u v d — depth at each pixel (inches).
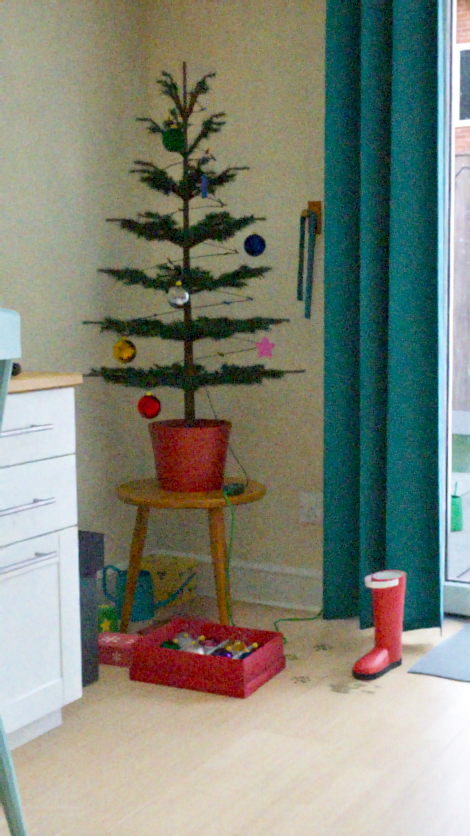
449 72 115.63
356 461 115.23
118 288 125.55
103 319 123.35
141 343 130.03
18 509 80.28
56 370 116.59
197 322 101.62
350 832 72.43
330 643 112.20
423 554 111.89
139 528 114.19
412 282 108.39
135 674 101.57
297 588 124.78
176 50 126.37
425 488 111.37
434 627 112.87
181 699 96.89
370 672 101.08
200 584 131.39
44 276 114.20
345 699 96.48
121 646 105.67
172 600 119.75
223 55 123.38
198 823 73.90
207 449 110.46
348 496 115.15
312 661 106.69
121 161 124.95
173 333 104.57
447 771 81.60
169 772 81.93
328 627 117.67
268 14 120.10
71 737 88.70
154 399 103.24
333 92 109.35
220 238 113.29
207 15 123.90
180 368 118.78
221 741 87.58
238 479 118.95
